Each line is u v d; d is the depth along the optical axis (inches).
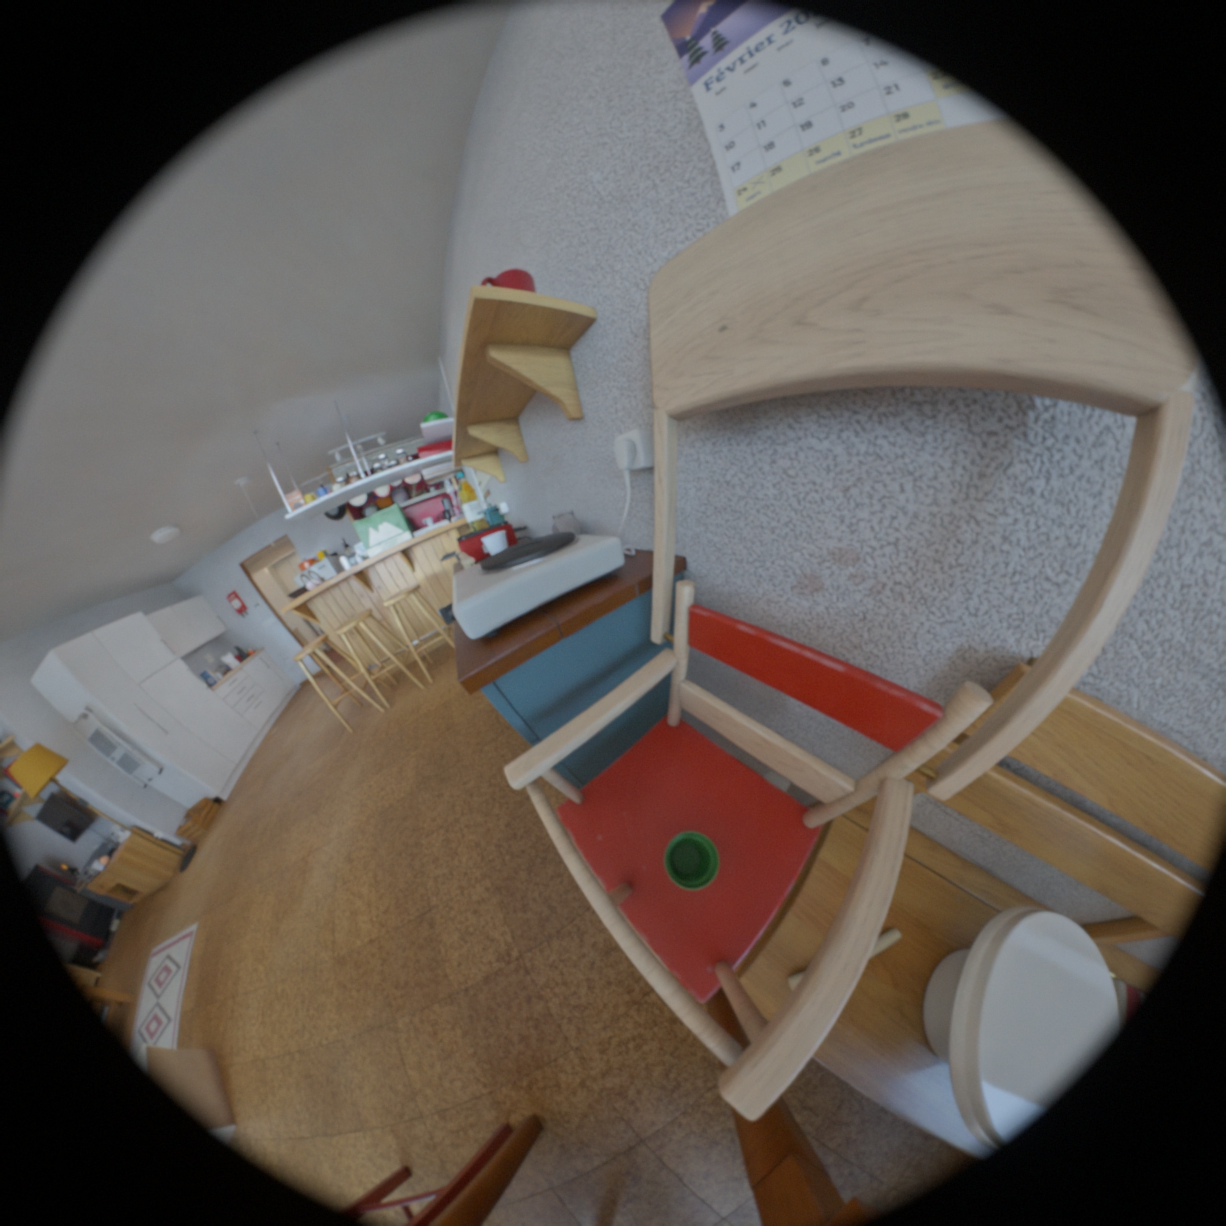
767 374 4.39
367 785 32.14
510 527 31.51
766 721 16.46
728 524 11.82
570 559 11.60
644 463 12.30
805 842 7.95
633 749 15.67
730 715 11.22
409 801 30.08
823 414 5.42
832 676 6.29
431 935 13.09
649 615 15.79
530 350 10.28
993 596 3.00
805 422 6.11
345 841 21.30
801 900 7.14
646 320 7.30
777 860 7.76
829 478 6.64
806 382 3.85
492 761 37.37
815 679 6.92
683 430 10.48
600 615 12.32
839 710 6.43
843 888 6.62
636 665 17.06
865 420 4.42
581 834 11.16
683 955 5.27
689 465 11.57
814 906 6.56
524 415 21.33
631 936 4.09
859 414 4.46
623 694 11.51
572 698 13.88
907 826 3.35
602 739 18.12
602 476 17.78
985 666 3.61
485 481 48.84
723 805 11.11
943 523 3.88
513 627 11.29
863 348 2.21
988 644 3.42
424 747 40.95
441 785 33.22
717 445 9.65
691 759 14.13
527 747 39.42
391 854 21.47
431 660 70.31
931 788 3.53
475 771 35.70
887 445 4.31
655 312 5.43
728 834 9.68
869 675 5.30
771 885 6.88
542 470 25.00
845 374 2.95
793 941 5.47
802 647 7.13
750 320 3.67
